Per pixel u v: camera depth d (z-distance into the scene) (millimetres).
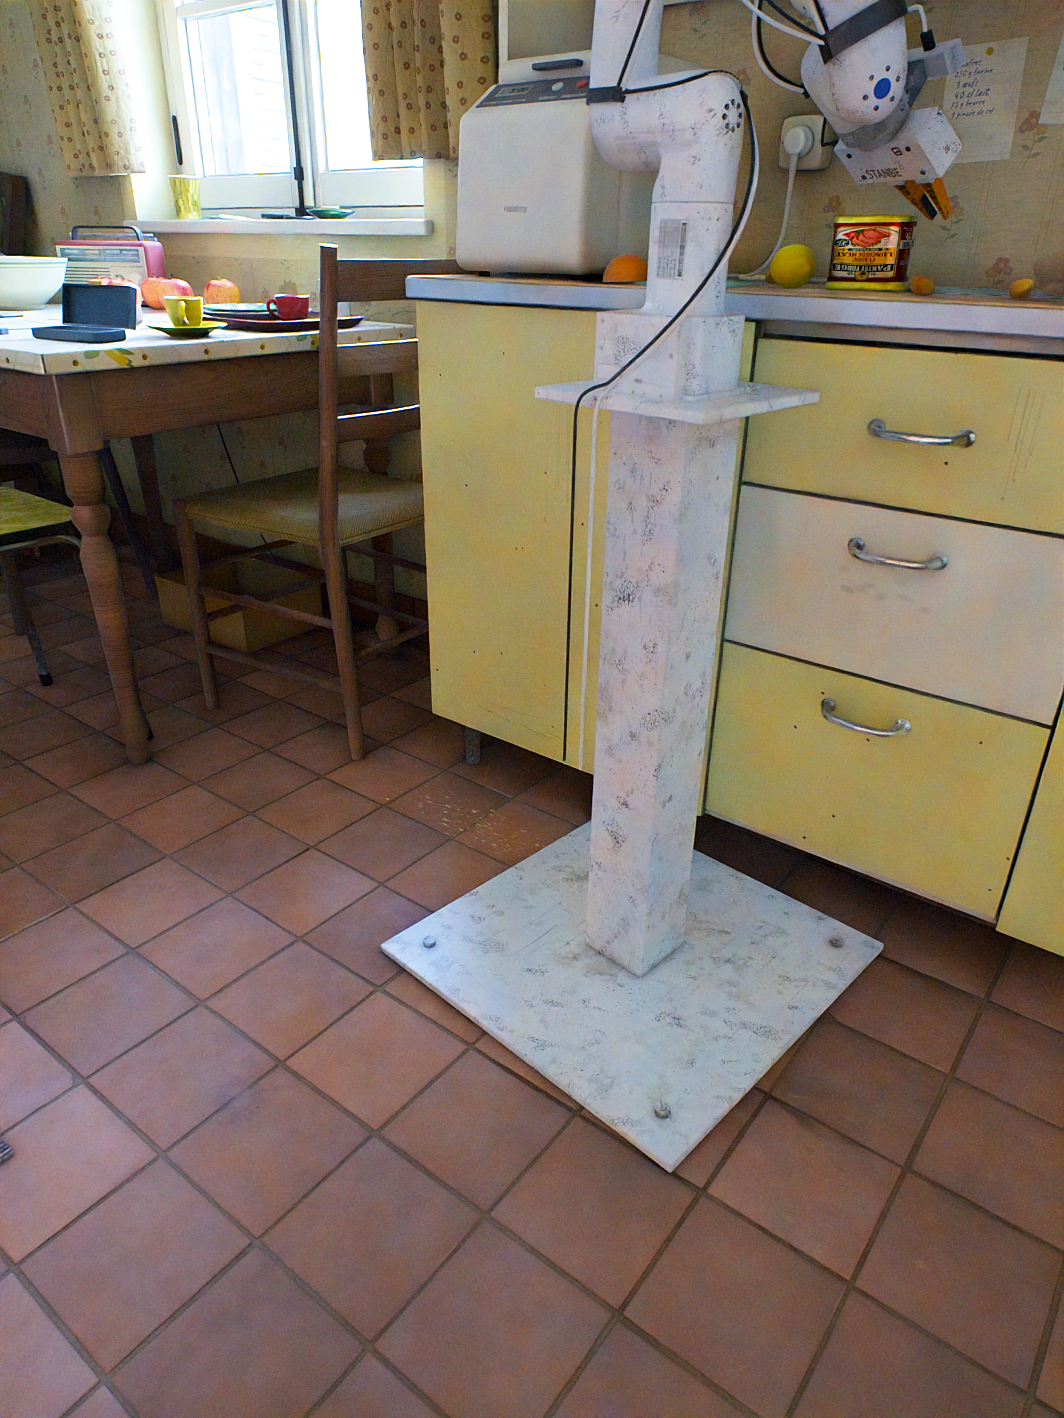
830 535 1169
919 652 1153
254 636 2286
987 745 1142
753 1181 1016
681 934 1326
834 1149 1054
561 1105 1105
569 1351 856
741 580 1267
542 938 1346
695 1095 1101
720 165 871
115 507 3078
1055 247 1293
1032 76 1242
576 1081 1117
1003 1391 831
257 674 2179
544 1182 1011
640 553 1038
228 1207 979
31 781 1737
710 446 986
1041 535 1024
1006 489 1029
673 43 1505
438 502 1559
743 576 1263
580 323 1278
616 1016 1212
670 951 1318
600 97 917
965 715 1145
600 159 1266
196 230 2316
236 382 1732
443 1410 812
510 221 1347
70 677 2148
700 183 874
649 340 909
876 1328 879
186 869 1504
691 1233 961
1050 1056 1180
